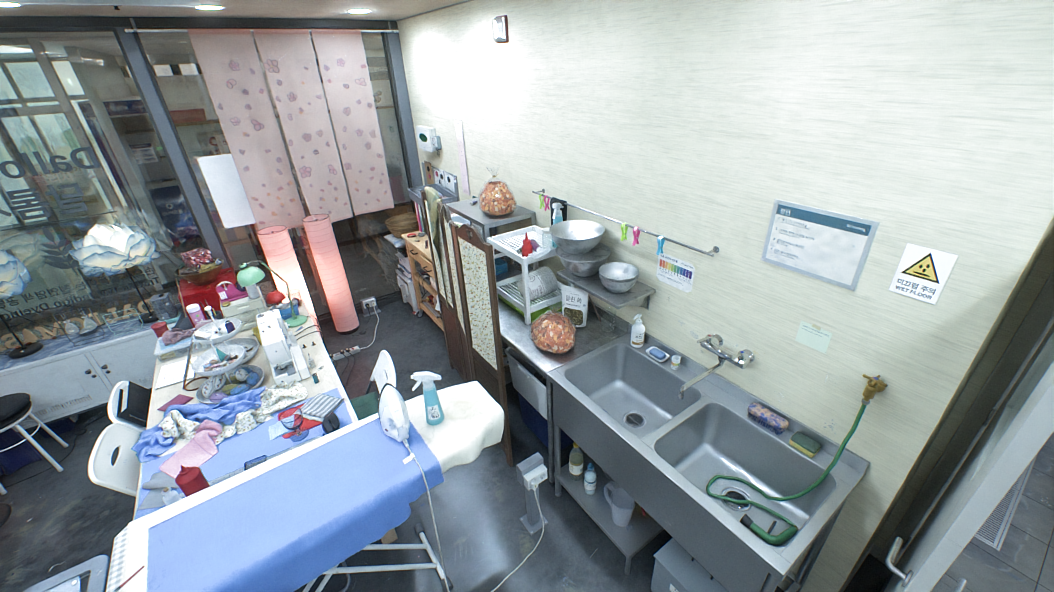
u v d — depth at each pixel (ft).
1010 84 3.218
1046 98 3.093
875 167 4.089
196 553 4.521
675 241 6.093
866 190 4.207
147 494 5.761
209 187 11.115
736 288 5.763
